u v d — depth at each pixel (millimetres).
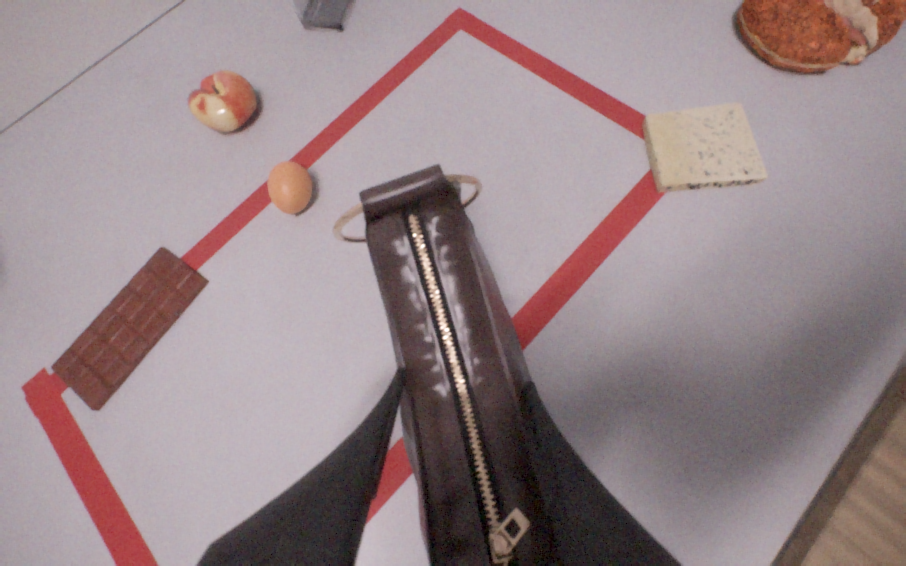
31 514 320
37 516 319
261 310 359
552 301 333
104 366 349
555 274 341
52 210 426
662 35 418
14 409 352
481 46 440
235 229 392
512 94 413
